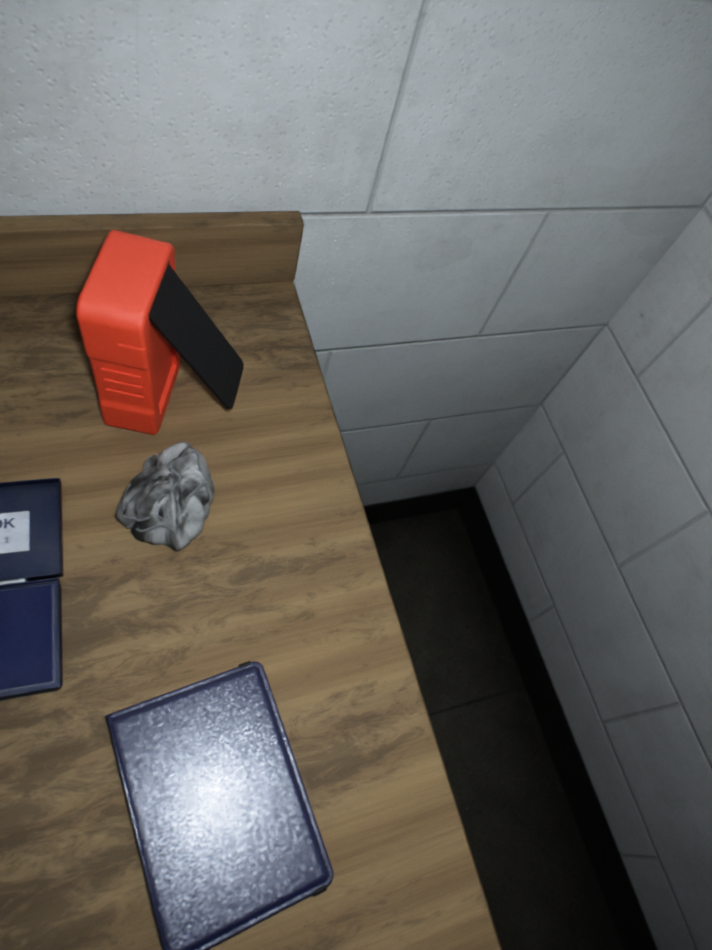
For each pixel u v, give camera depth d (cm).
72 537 45.4
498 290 76.6
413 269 69.0
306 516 50.3
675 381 81.2
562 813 117.9
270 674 44.2
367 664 46.0
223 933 35.9
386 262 66.8
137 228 51.0
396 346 81.0
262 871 37.6
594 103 56.4
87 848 37.4
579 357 97.4
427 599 131.4
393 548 135.0
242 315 58.0
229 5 41.4
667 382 82.4
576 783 115.6
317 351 77.2
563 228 70.0
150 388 44.9
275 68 45.8
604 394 93.7
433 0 44.7
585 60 52.3
